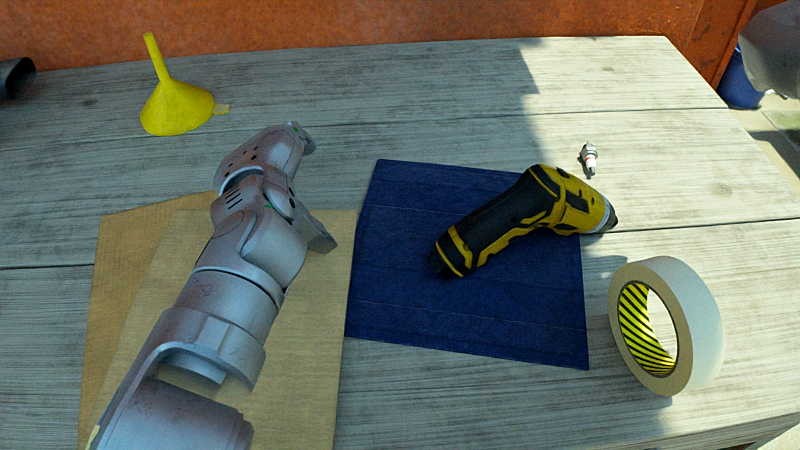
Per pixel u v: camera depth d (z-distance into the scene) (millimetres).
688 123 663
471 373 418
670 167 599
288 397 398
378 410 397
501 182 577
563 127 657
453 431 385
